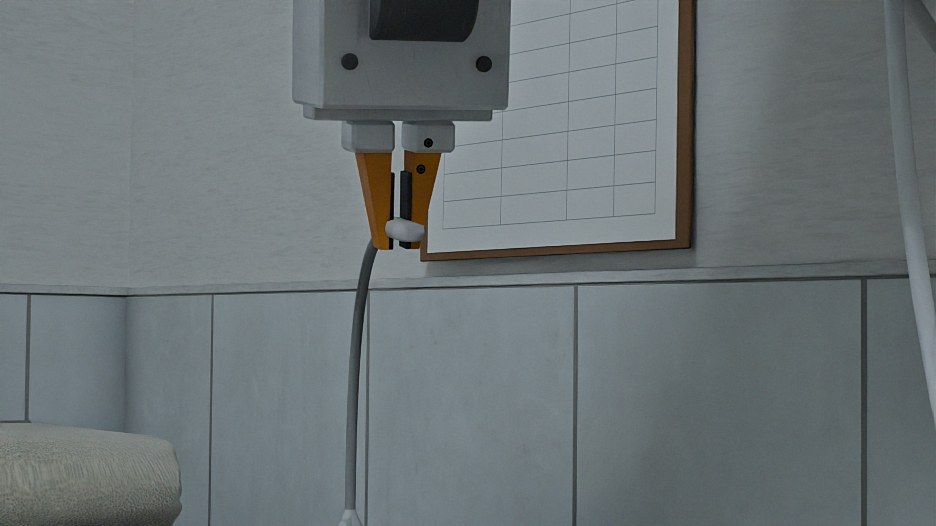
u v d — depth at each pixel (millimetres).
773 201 817
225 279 1215
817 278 791
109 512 982
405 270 1047
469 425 988
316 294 1117
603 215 892
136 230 1323
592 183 899
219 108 1230
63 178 1294
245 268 1194
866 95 776
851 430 772
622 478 887
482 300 983
